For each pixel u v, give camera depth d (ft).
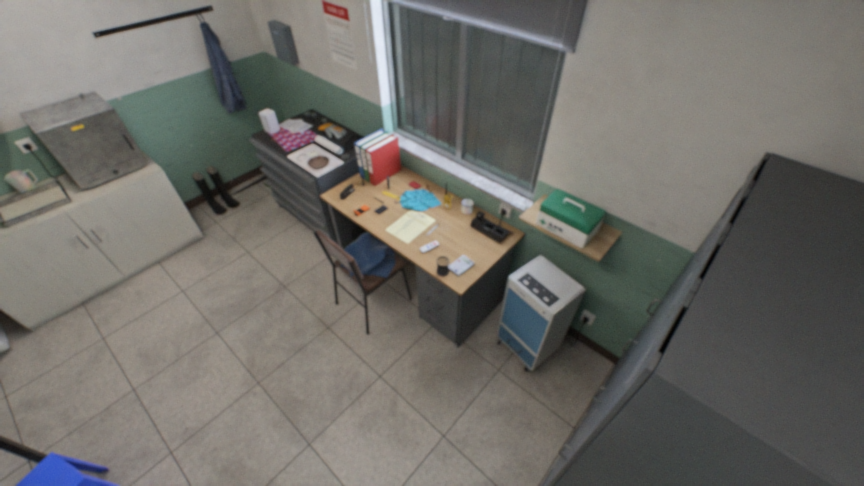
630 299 7.861
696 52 4.935
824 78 4.293
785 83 4.530
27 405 8.568
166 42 10.434
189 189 12.781
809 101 4.476
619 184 6.644
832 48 4.131
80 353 9.435
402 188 9.947
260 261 11.495
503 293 10.226
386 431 8.203
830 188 4.416
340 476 7.623
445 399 8.673
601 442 3.928
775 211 4.141
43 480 6.304
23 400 8.644
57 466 6.445
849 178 4.547
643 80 5.519
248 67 12.316
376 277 9.084
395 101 9.905
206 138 12.404
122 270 10.692
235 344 9.608
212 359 9.331
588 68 5.939
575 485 4.910
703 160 5.561
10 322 10.035
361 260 9.376
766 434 2.589
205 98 11.817
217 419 8.367
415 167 10.349
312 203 10.697
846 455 2.501
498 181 8.974
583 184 7.127
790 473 2.552
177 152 11.962
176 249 11.696
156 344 9.605
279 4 10.466
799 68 4.383
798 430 2.606
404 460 7.821
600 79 5.908
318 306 10.393
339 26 9.293
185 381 8.952
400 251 8.429
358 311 10.284
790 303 3.320
